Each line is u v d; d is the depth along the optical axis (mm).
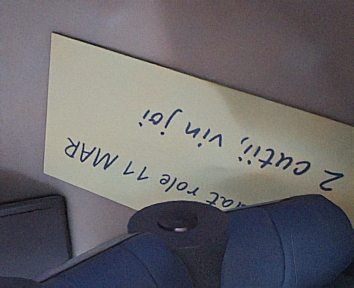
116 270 76
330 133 138
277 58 135
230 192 160
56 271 77
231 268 83
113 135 168
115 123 165
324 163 142
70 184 189
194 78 146
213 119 150
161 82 151
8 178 201
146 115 159
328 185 145
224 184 160
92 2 149
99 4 148
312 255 85
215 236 81
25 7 159
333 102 134
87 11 151
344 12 123
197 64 145
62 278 75
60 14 155
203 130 153
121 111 162
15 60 171
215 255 82
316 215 87
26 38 165
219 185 161
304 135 141
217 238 81
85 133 173
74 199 192
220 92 145
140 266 77
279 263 84
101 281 74
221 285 85
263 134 146
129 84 156
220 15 135
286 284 87
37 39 163
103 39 153
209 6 135
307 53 131
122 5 145
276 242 84
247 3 131
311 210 87
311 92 135
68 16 154
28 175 196
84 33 155
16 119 184
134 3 144
